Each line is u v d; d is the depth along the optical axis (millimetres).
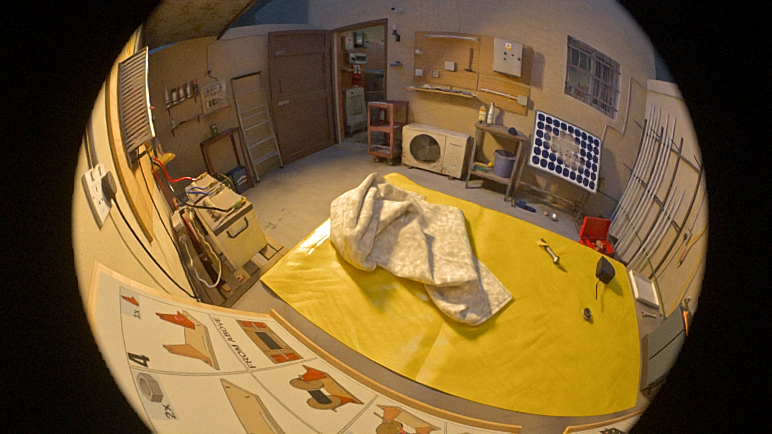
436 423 163
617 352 164
